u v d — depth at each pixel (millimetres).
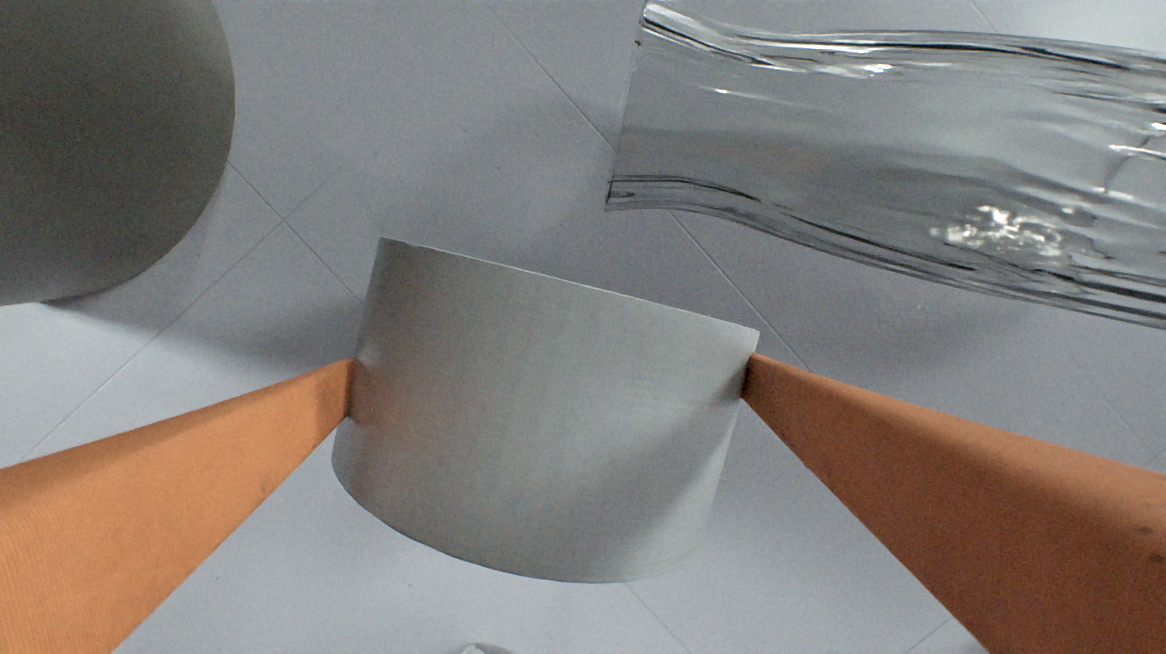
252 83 192
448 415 91
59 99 124
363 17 190
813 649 207
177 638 207
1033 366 199
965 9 190
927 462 59
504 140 193
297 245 196
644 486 95
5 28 109
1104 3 189
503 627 206
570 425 89
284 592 205
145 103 148
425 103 192
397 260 102
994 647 50
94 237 157
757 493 202
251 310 197
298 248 196
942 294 197
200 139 174
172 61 155
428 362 94
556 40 190
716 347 98
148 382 199
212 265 196
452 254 92
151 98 150
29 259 145
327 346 198
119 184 151
